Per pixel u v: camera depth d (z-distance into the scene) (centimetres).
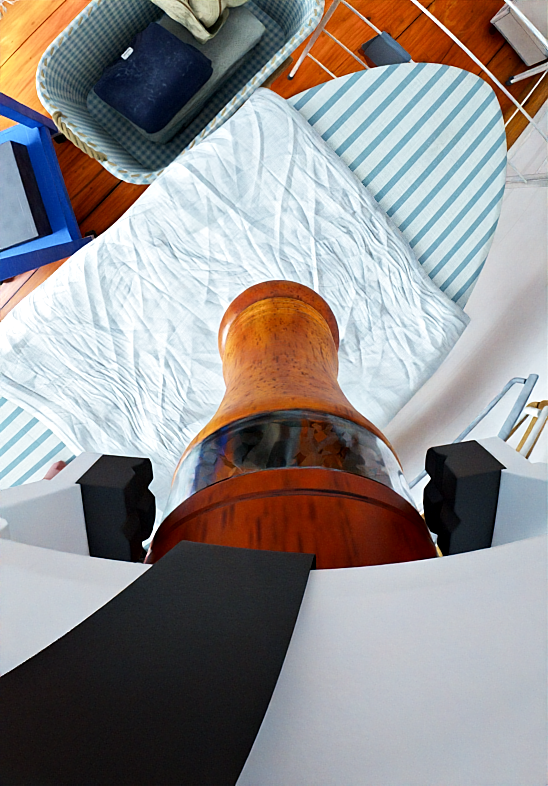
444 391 66.2
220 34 76.0
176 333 47.2
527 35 114.7
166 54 70.4
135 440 47.8
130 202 133.7
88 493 7.0
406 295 46.0
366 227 46.0
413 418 67.3
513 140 112.8
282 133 45.3
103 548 6.8
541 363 52.0
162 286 47.1
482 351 65.5
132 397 47.6
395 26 128.9
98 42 77.0
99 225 134.2
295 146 45.6
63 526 6.5
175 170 46.8
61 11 132.6
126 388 47.6
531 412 38.4
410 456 60.5
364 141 46.1
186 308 47.1
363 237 46.1
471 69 128.2
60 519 6.5
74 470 7.5
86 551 6.8
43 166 112.1
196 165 46.3
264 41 86.6
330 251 46.4
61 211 112.3
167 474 47.8
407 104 45.8
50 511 6.4
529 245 74.7
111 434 47.8
